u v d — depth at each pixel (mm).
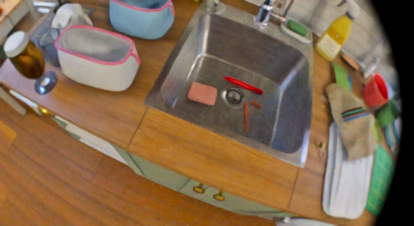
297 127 503
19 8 1009
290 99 617
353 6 345
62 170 1308
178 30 581
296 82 607
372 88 433
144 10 473
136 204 1231
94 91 505
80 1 655
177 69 588
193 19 599
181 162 438
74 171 1307
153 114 480
